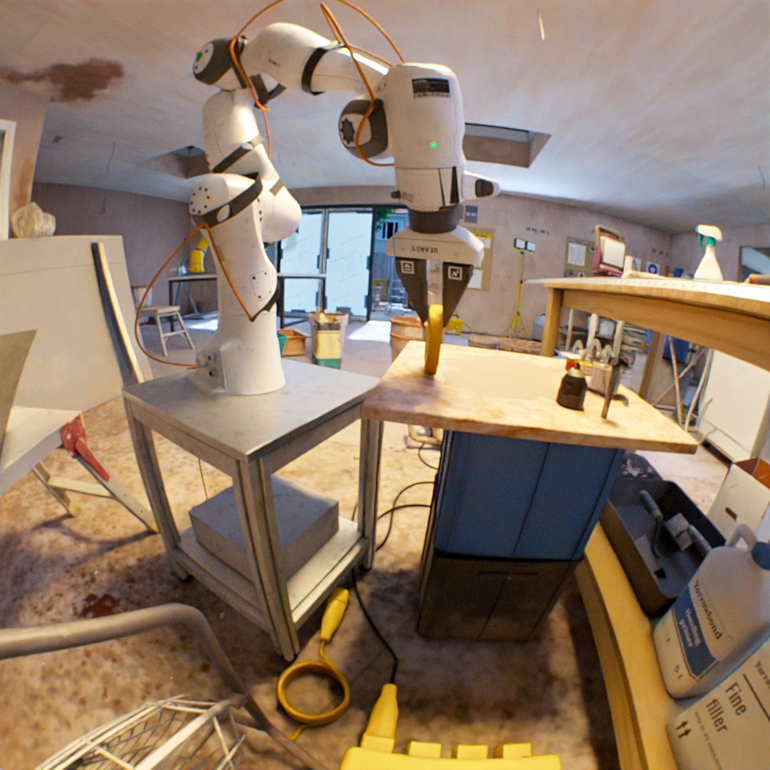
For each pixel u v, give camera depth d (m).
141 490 1.063
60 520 0.781
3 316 1.043
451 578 0.584
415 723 0.448
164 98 1.697
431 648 0.633
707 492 1.144
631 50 0.860
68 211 2.988
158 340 3.782
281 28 0.325
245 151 0.480
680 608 0.359
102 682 0.364
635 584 0.529
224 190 0.420
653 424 0.378
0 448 0.322
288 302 6.127
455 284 0.445
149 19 0.747
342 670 0.568
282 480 0.851
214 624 0.627
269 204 0.510
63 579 0.575
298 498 0.785
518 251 4.951
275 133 2.863
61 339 1.477
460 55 1.449
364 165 4.034
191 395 0.558
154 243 4.969
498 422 0.369
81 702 0.290
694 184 2.136
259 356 0.581
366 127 0.324
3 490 0.328
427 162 0.320
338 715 0.444
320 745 0.387
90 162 2.428
